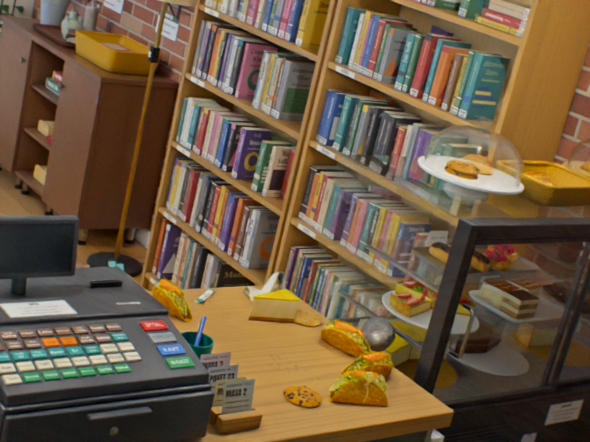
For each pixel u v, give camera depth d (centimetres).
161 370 199.4
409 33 383.9
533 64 335.5
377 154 386.5
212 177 472.9
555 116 350.9
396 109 391.4
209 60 468.6
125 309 210.5
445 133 370.7
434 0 364.6
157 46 495.9
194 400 200.6
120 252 546.8
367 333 263.8
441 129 376.4
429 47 364.8
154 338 206.2
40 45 574.7
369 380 234.5
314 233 408.8
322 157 418.3
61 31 589.3
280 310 266.6
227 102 497.5
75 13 569.6
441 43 360.7
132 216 551.4
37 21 607.2
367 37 389.1
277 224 447.1
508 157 344.7
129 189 515.3
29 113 585.2
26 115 584.6
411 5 368.6
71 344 196.1
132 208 549.6
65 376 187.7
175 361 202.4
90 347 197.0
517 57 332.4
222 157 461.1
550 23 333.2
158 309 214.1
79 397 187.6
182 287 485.0
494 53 356.4
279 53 440.1
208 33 467.5
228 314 265.2
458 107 354.6
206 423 204.6
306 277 419.6
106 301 212.0
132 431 194.6
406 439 252.1
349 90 413.9
